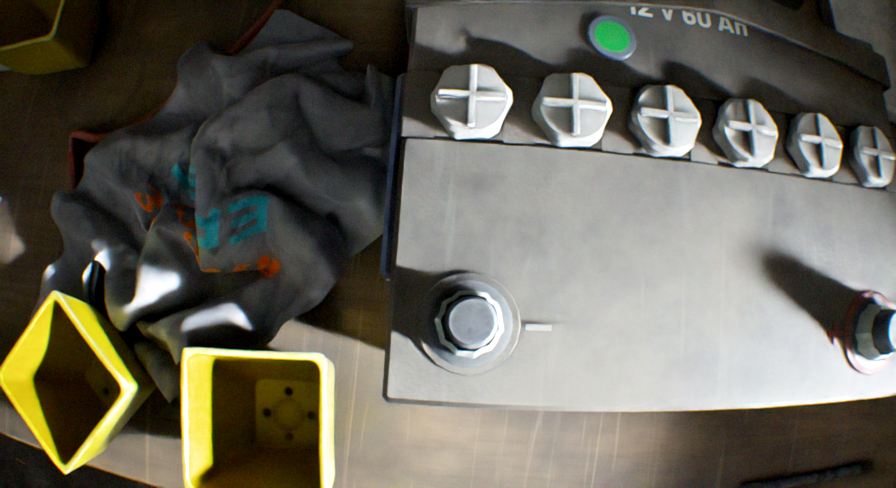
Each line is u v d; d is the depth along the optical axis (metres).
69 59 0.388
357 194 0.374
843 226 0.205
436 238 0.205
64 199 0.366
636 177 0.208
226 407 0.356
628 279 0.202
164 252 0.357
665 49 0.217
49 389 0.348
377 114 0.373
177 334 0.327
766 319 0.199
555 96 0.204
